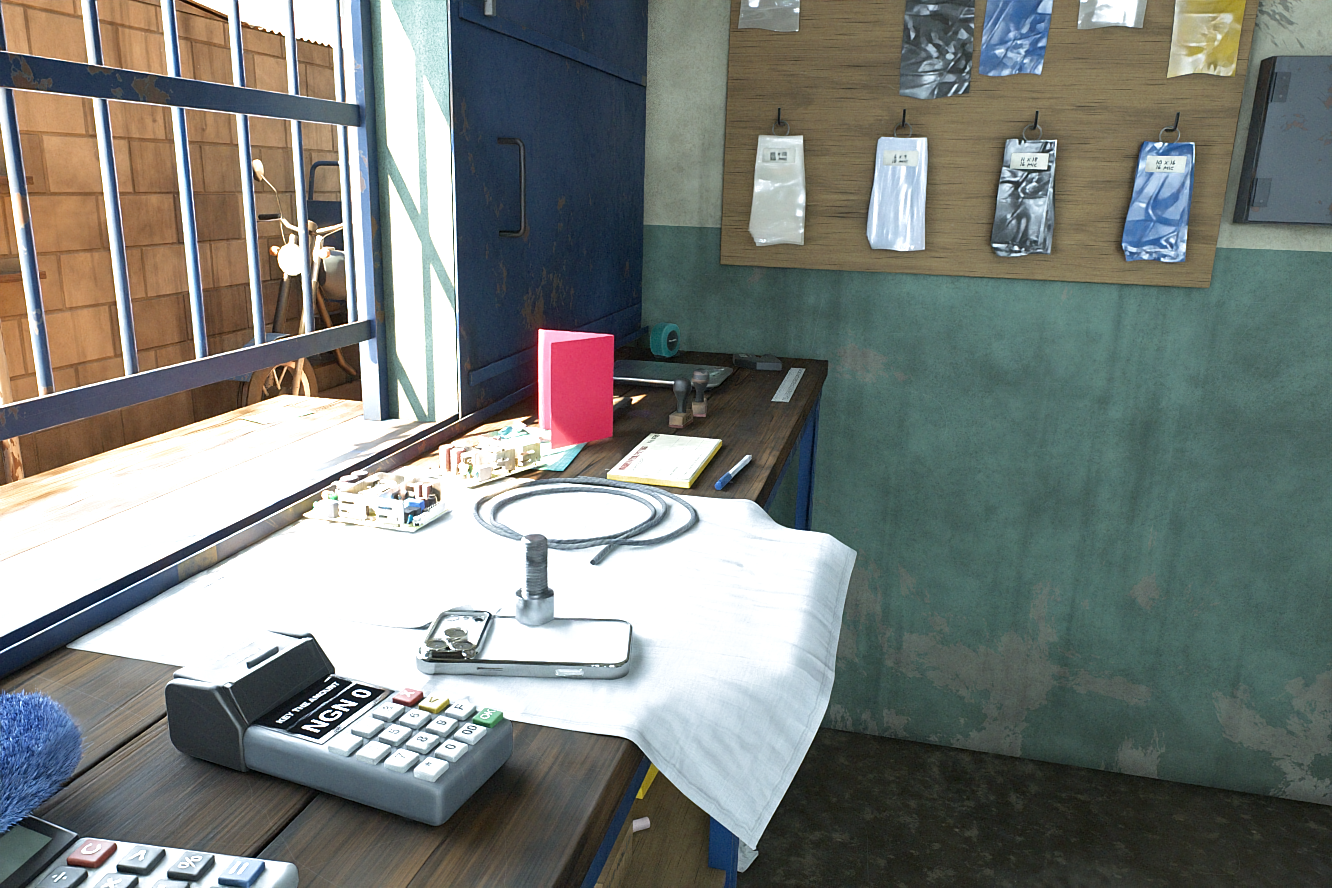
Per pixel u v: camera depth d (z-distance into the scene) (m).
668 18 2.093
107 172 0.904
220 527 0.961
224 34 4.845
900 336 2.141
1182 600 2.134
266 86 5.183
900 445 2.199
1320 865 1.969
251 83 5.067
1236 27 1.831
